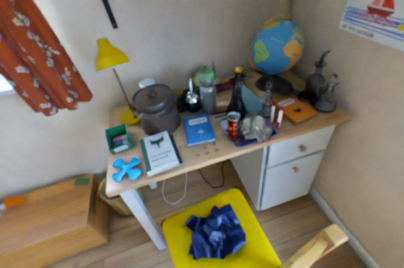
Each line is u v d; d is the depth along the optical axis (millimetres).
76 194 1325
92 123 1261
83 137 1303
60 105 1024
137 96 945
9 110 1087
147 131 980
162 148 891
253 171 1226
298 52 977
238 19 1136
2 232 1206
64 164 1387
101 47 798
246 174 1383
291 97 1073
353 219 1182
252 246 873
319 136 1023
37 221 1226
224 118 1022
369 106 899
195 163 852
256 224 939
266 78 1192
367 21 818
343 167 1135
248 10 1123
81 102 1163
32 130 1184
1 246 1152
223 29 1145
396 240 975
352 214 1177
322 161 1284
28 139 1210
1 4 732
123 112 1119
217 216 909
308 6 1065
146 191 1635
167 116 934
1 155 1225
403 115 790
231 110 951
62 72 957
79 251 1348
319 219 1364
